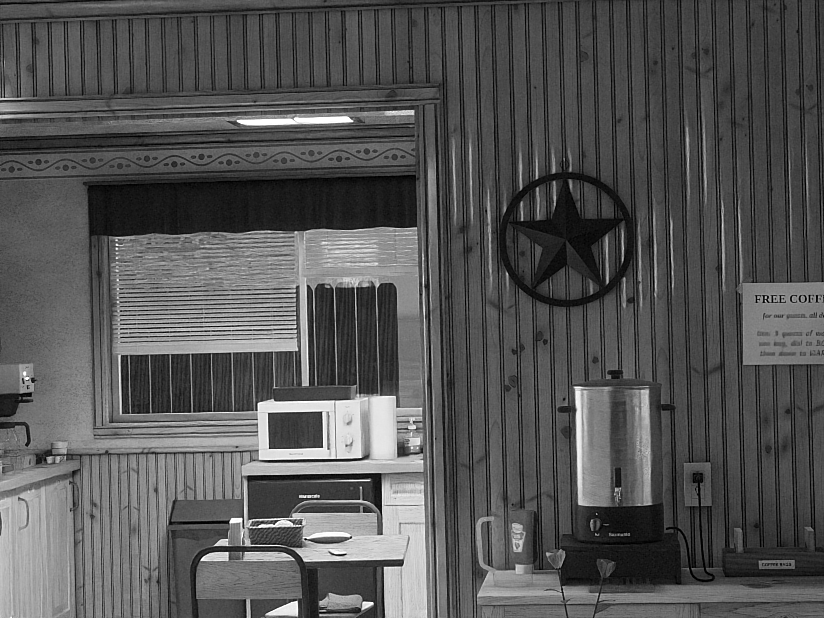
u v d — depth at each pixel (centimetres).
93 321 969.7
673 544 513.9
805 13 545.4
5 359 975.2
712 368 547.5
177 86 561.3
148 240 973.0
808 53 545.3
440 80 554.5
